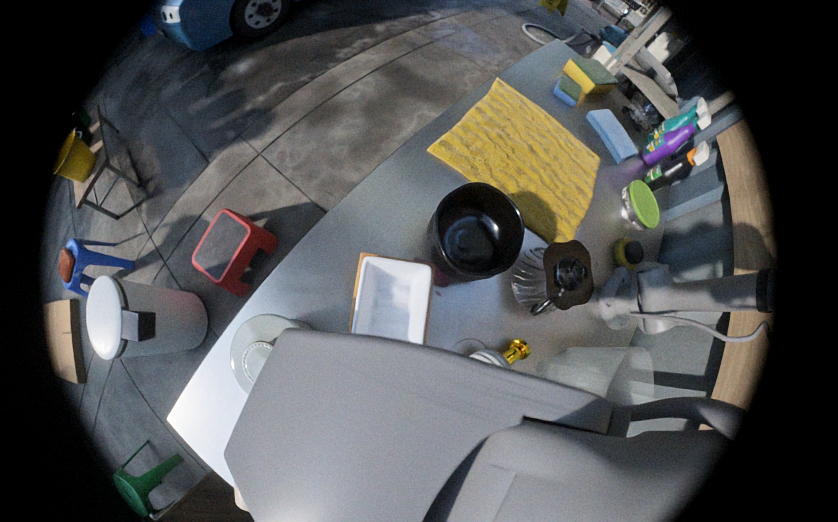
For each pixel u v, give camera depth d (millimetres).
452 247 372
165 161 1165
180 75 1294
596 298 409
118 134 1128
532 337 380
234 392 309
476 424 52
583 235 427
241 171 1231
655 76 558
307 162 1277
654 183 453
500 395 55
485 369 59
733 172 251
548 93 495
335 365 67
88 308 451
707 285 185
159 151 1169
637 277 335
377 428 54
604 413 54
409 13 1668
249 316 333
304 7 1575
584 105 512
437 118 430
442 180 406
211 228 940
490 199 345
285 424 60
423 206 394
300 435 57
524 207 412
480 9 1850
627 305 357
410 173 402
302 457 53
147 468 771
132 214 1074
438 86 1485
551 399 53
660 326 286
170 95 1250
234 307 1103
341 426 56
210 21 928
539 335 382
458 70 1547
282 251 1182
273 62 1391
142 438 826
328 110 1350
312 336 77
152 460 803
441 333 364
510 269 394
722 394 142
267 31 1424
